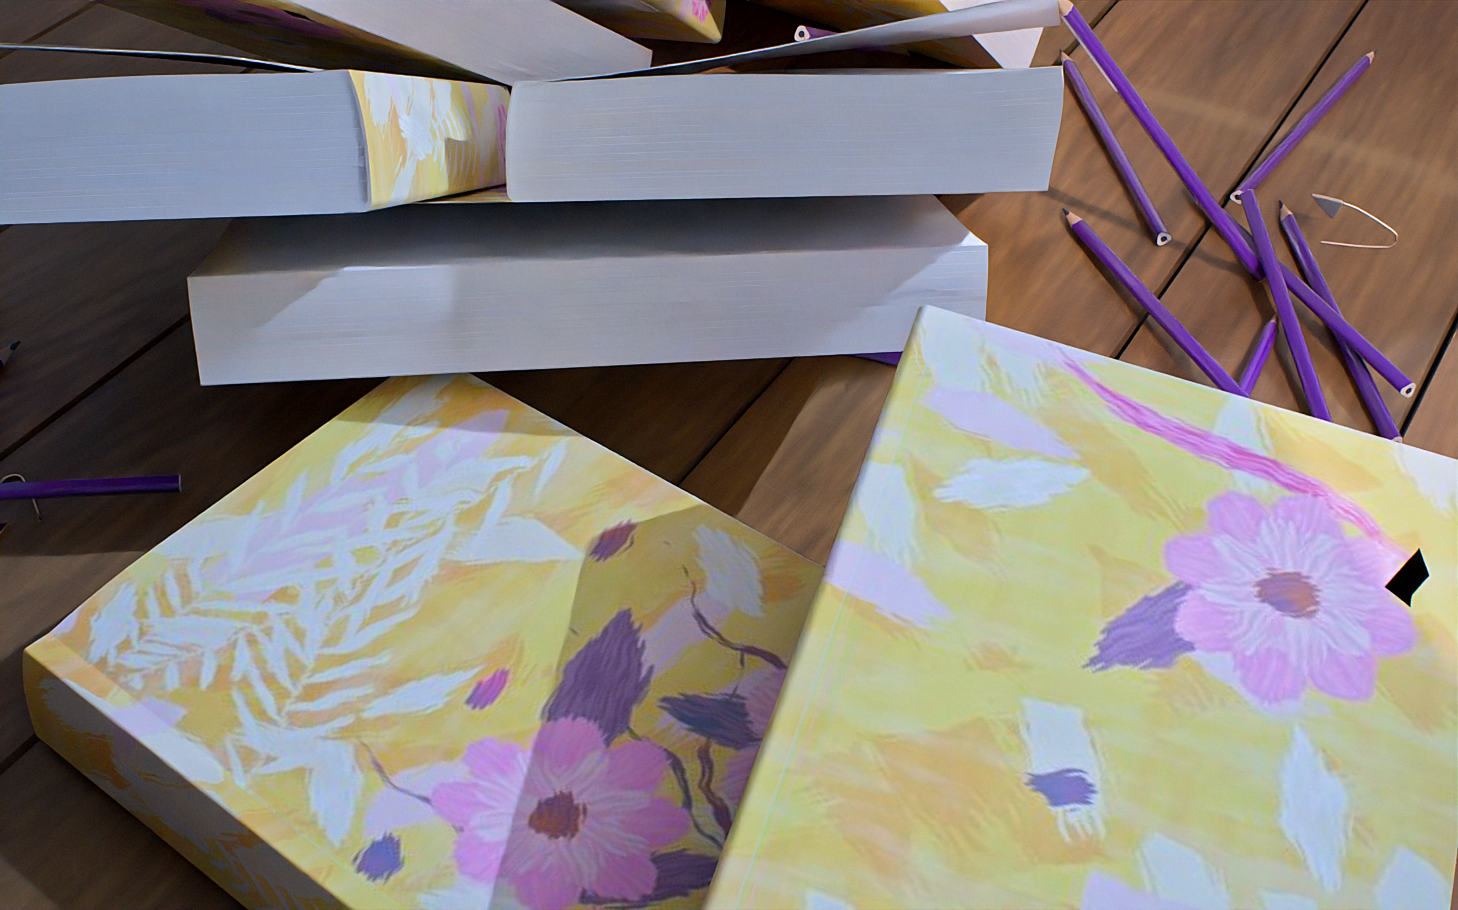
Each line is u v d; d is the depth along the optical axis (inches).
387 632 17.58
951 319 17.04
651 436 21.86
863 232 20.30
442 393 19.87
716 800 16.11
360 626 17.64
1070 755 14.68
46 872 17.20
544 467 18.99
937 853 14.18
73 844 17.44
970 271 19.50
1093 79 28.05
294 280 18.91
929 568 15.57
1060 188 25.85
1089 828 14.35
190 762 16.71
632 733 16.64
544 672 17.16
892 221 20.79
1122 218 25.33
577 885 15.65
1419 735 14.93
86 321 23.38
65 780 18.00
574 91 18.43
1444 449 21.84
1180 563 15.72
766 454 21.65
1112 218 25.32
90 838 17.49
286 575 18.13
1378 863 14.31
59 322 23.35
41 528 20.60
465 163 19.81
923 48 27.96
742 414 22.41
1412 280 24.33
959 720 14.80
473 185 20.27
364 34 20.67
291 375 19.30
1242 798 14.55
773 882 13.98
